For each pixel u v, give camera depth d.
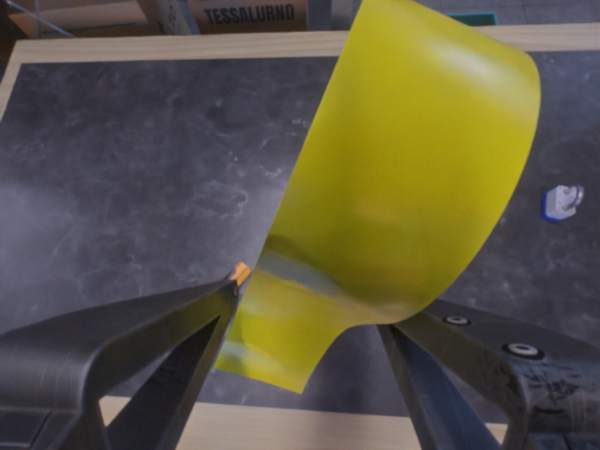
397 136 0.062
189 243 0.494
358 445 0.400
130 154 0.549
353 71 0.061
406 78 0.062
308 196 0.065
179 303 0.083
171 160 0.539
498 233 0.463
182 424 0.086
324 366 0.429
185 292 0.097
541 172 0.485
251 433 0.413
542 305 0.430
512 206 0.473
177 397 0.085
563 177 0.480
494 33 0.566
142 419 0.080
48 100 0.597
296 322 0.128
